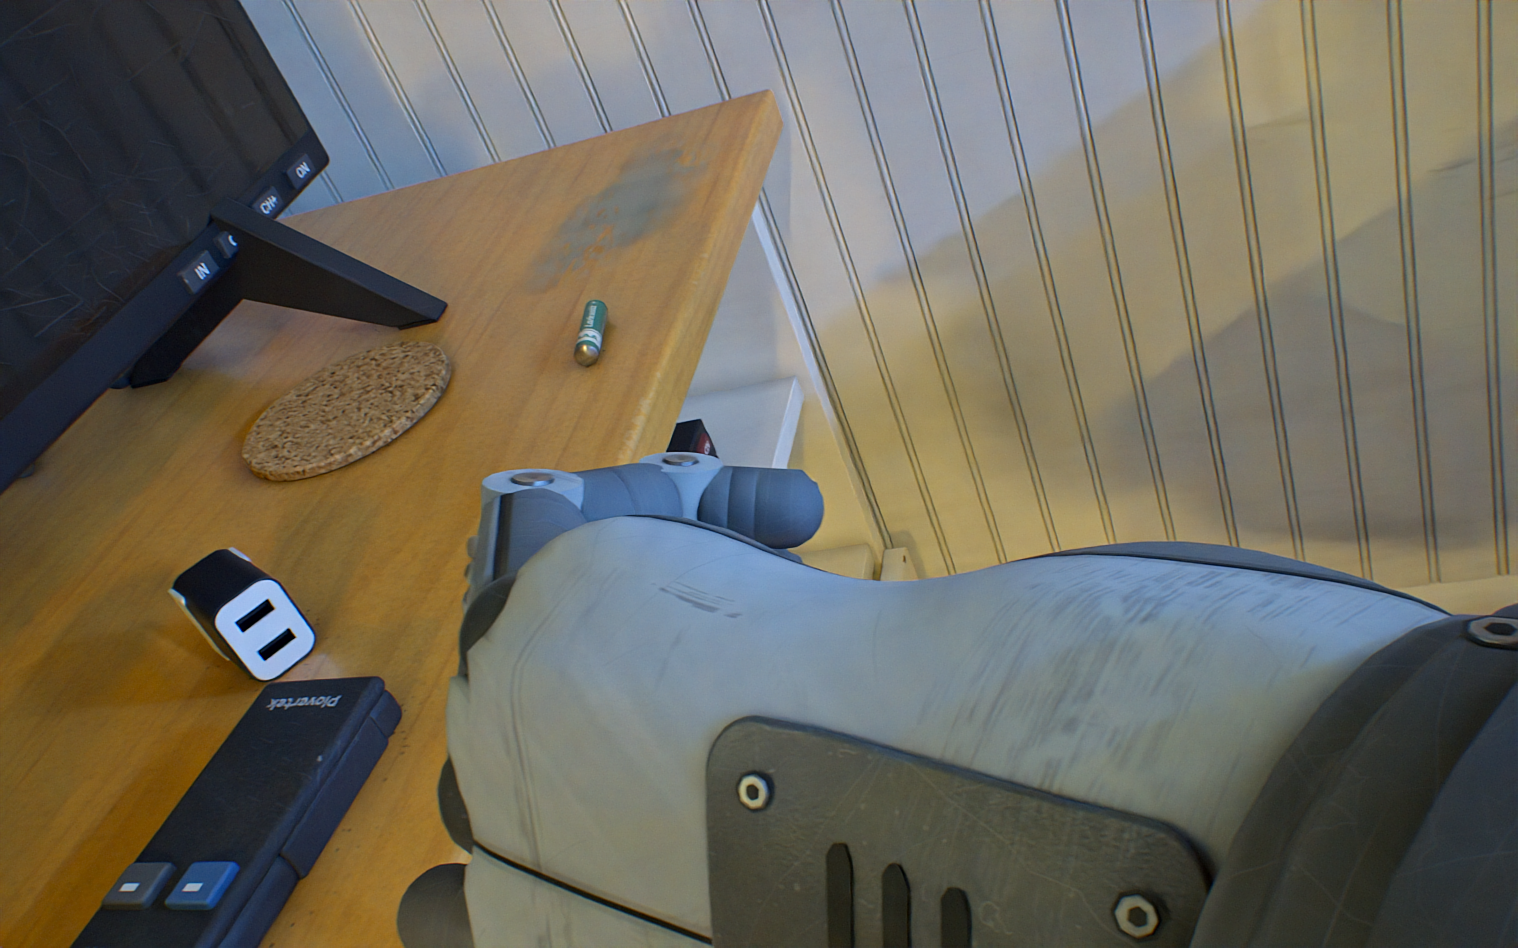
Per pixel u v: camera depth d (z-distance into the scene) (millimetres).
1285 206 824
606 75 842
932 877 98
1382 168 802
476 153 890
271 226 672
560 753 119
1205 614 97
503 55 846
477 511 516
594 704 116
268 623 462
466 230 773
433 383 604
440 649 451
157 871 374
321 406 625
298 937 367
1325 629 94
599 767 117
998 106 813
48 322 561
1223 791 90
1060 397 932
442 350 649
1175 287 867
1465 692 79
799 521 179
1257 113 793
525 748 122
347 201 893
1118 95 799
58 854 432
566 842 122
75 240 582
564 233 718
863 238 881
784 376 887
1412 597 99
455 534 507
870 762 102
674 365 576
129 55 632
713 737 110
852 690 106
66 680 516
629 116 856
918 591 111
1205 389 910
